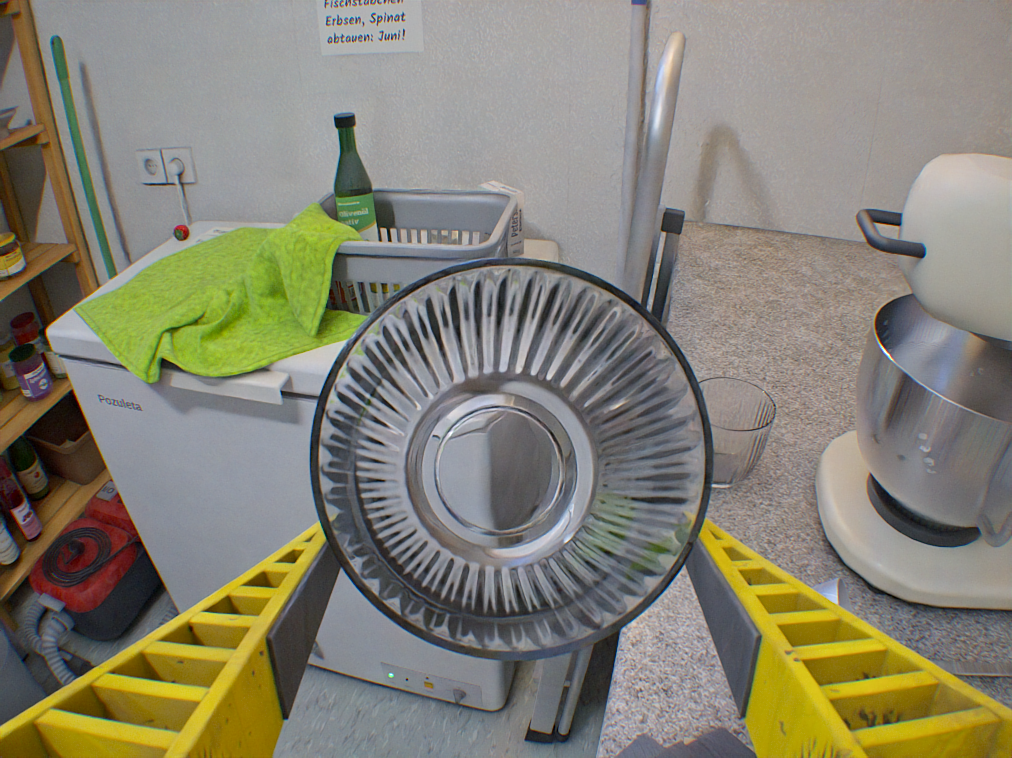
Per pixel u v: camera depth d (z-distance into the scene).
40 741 0.077
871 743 0.074
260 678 0.103
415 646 1.246
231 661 0.097
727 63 1.051
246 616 0.112
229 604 0.120
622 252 1.253
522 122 1.205
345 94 1.256
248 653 0.100
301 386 0.935
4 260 1.414
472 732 1.325
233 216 1.482
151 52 1.295
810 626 0.107
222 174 1.427
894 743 0.074
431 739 1.312
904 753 0.075
